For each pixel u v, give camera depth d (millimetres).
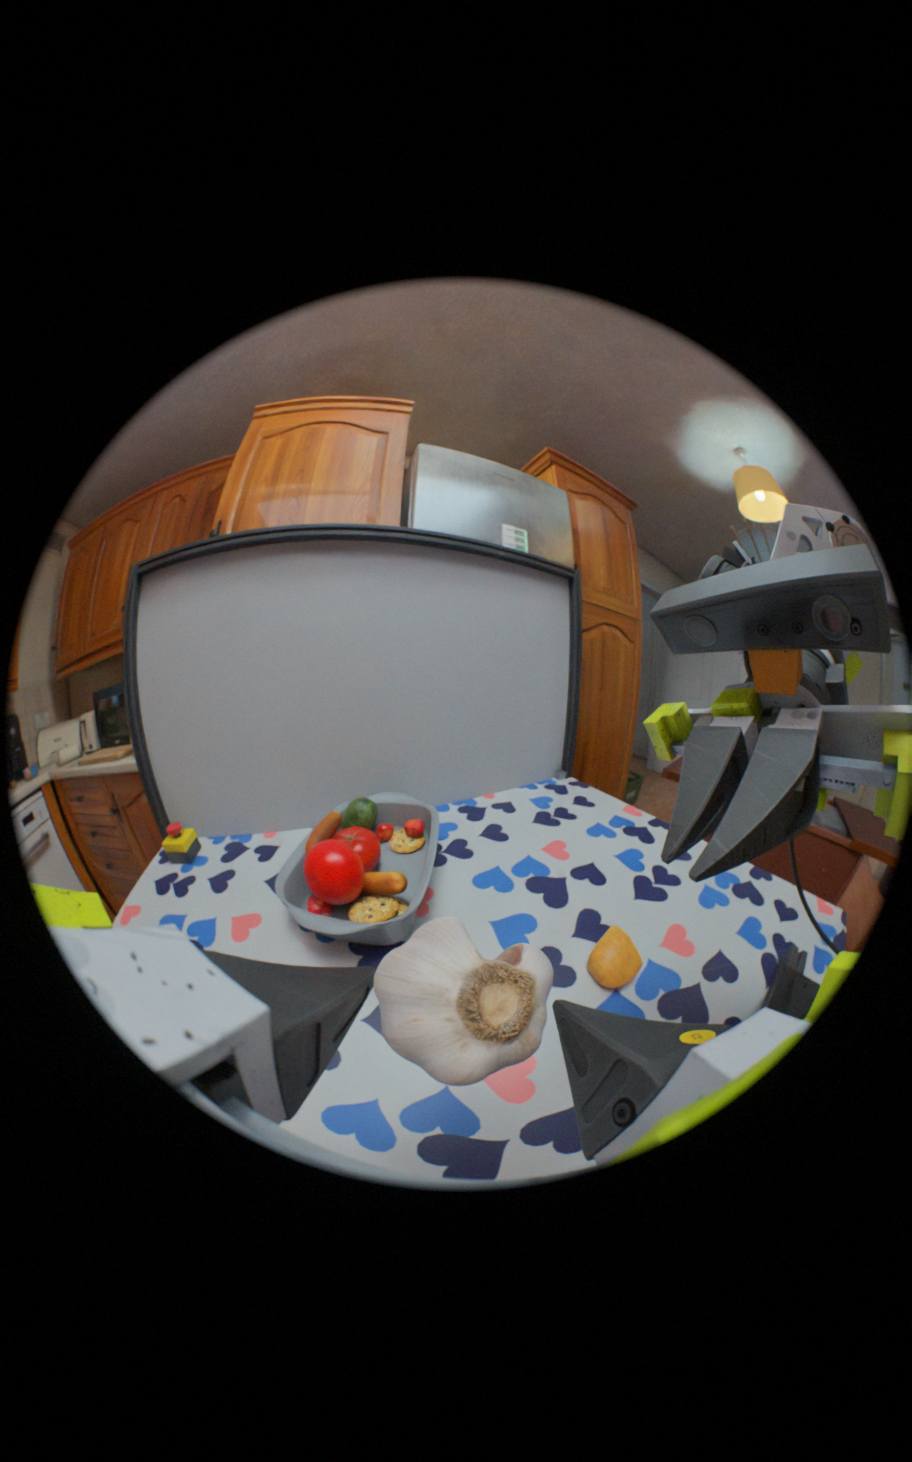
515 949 68
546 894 369
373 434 477
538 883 396
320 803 543
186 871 304
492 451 957
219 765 425
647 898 318
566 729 801
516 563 607
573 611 709
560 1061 113
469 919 330
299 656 463
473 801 697
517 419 677
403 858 458
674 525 1269
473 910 347
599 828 538
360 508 557
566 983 212
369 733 560
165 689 334
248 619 397
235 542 316
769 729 51
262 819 488
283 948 237
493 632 630
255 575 378
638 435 558
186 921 203
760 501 370
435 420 704
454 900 368
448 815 627
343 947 264
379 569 486
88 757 296
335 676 503
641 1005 151
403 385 441
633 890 343
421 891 298
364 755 566
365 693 538
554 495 689
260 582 388
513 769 752
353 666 515
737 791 54
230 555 337
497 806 668
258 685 437
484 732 683
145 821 447
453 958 55
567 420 618
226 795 442
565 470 751
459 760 670
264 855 421
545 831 547
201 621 347
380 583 495
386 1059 122
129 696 266
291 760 498
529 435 788
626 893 340
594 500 844
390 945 279
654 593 2053
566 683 770
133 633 251
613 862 422
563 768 830
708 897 271
